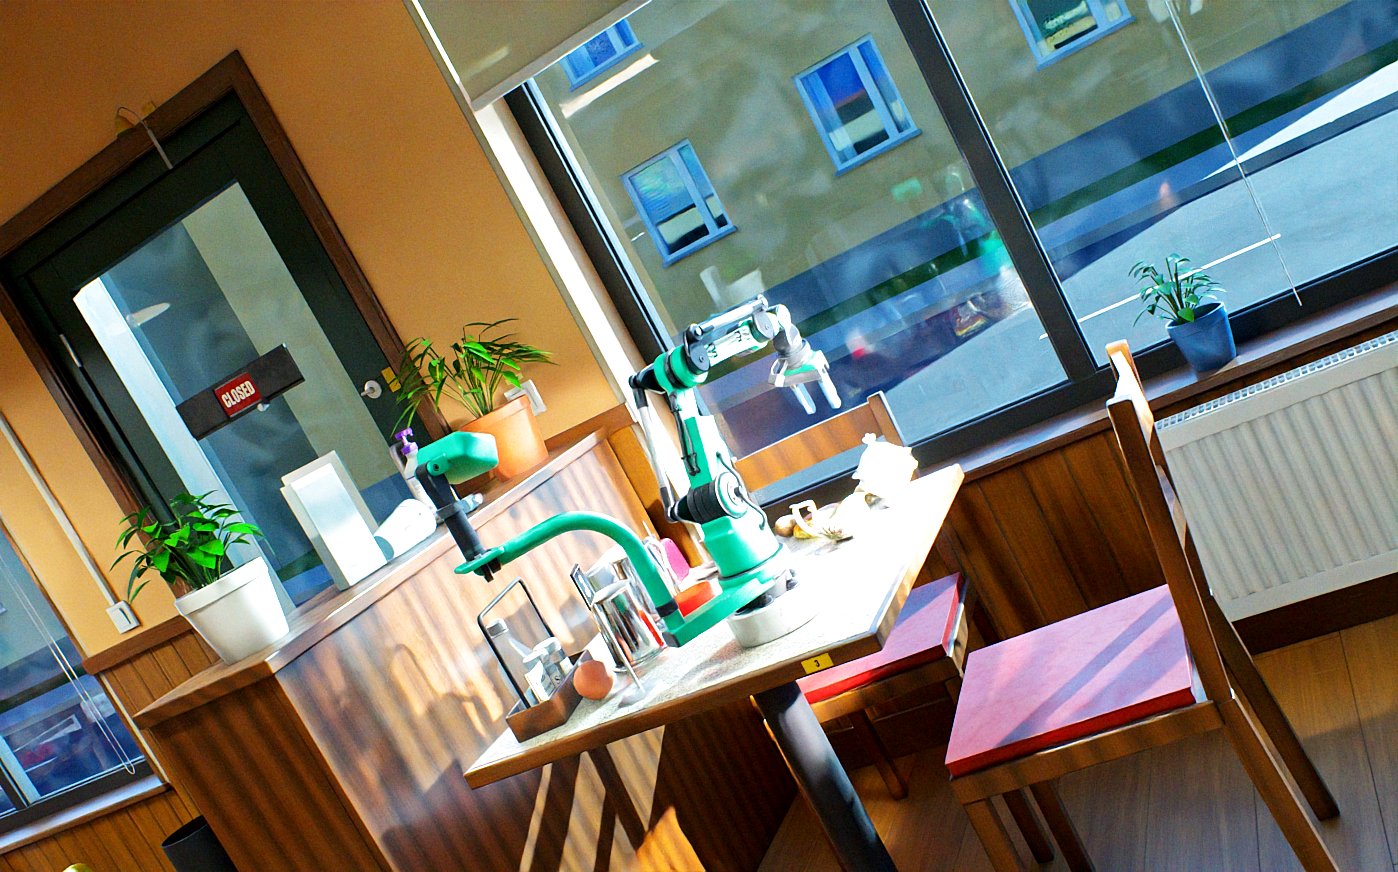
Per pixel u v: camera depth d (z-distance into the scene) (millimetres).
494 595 2414
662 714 1744
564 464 2767
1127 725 1709
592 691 1879
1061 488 2696
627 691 1882
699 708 1721
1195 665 1663
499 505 2516
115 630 3797
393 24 2864
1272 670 2564
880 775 2981
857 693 2314
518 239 2934
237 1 2976
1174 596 1640
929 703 2951
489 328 3036
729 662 1773
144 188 3268
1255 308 2611
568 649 2547
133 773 3884
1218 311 2514
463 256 2996
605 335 2992
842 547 2062
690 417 1801
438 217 2985
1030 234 2714
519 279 2967
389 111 2938
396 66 2895
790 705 2053
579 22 2680
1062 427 2690
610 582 2215
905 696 2983
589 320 2954
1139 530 2670
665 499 1794
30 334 3510
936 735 2970
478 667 2300
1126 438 1597
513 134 2979
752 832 2872
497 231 2945
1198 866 2088
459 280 3021
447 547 2336
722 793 2827
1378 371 2310
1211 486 2476
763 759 3034
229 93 3078
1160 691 1701
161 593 3683
